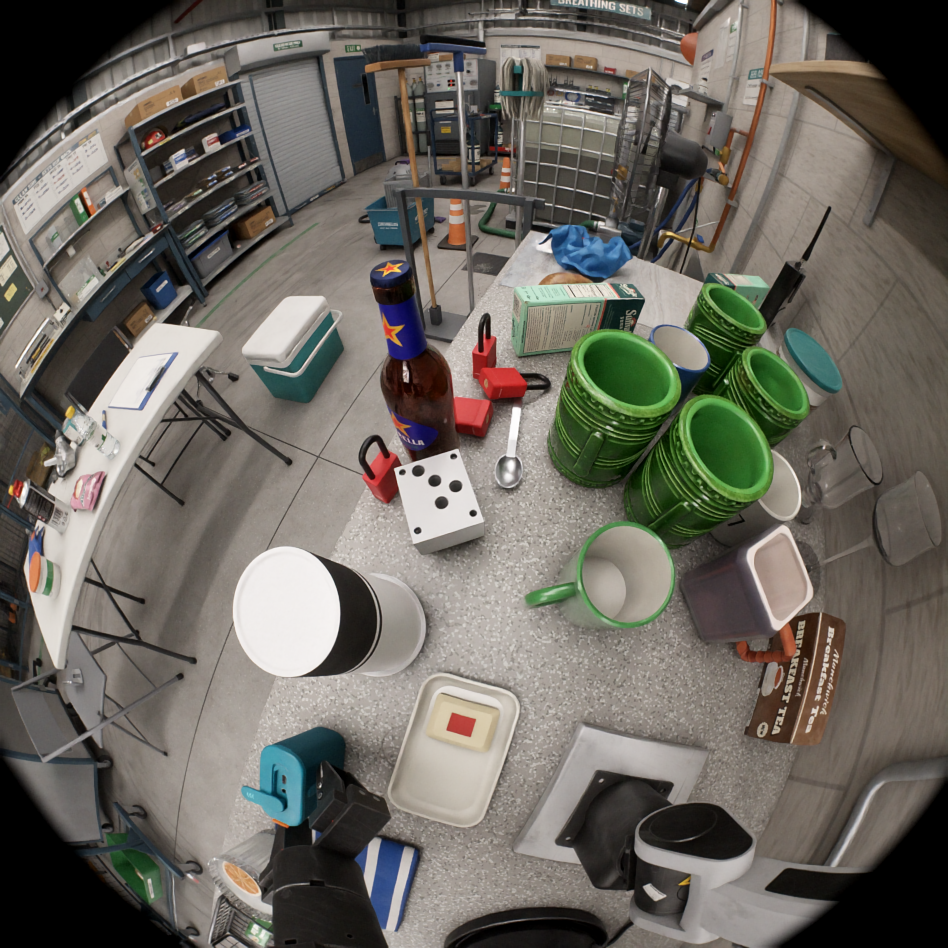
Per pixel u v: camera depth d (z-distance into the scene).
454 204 1.989
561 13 1.572
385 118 3.464
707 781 0.201
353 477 1.387
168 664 0.946
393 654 0.225
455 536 0.275
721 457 0.290
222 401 0.982
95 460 0.593
